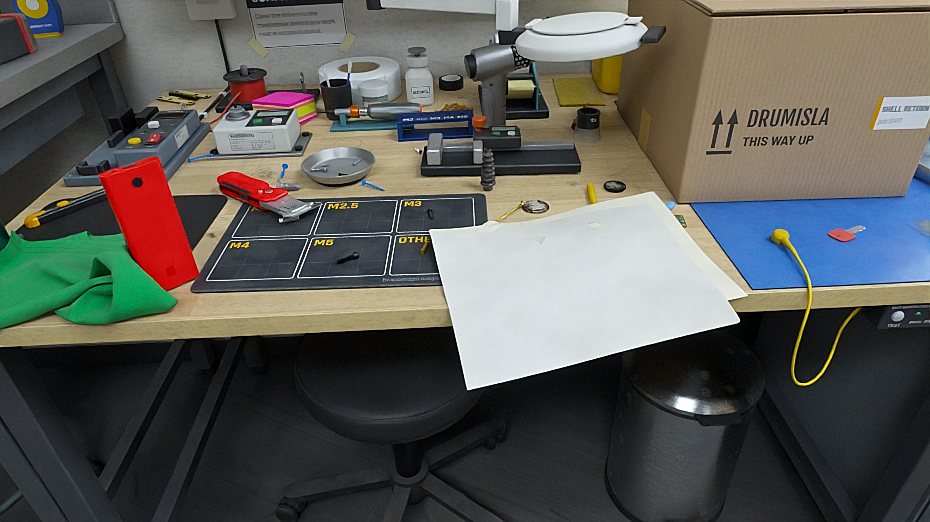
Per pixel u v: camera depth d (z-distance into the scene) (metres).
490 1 0.820
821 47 0.676
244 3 1.185
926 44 0.675
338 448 1.418
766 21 0.660
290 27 1.212
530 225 0.749
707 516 1.192
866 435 1.063
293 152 0.952
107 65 1.184
